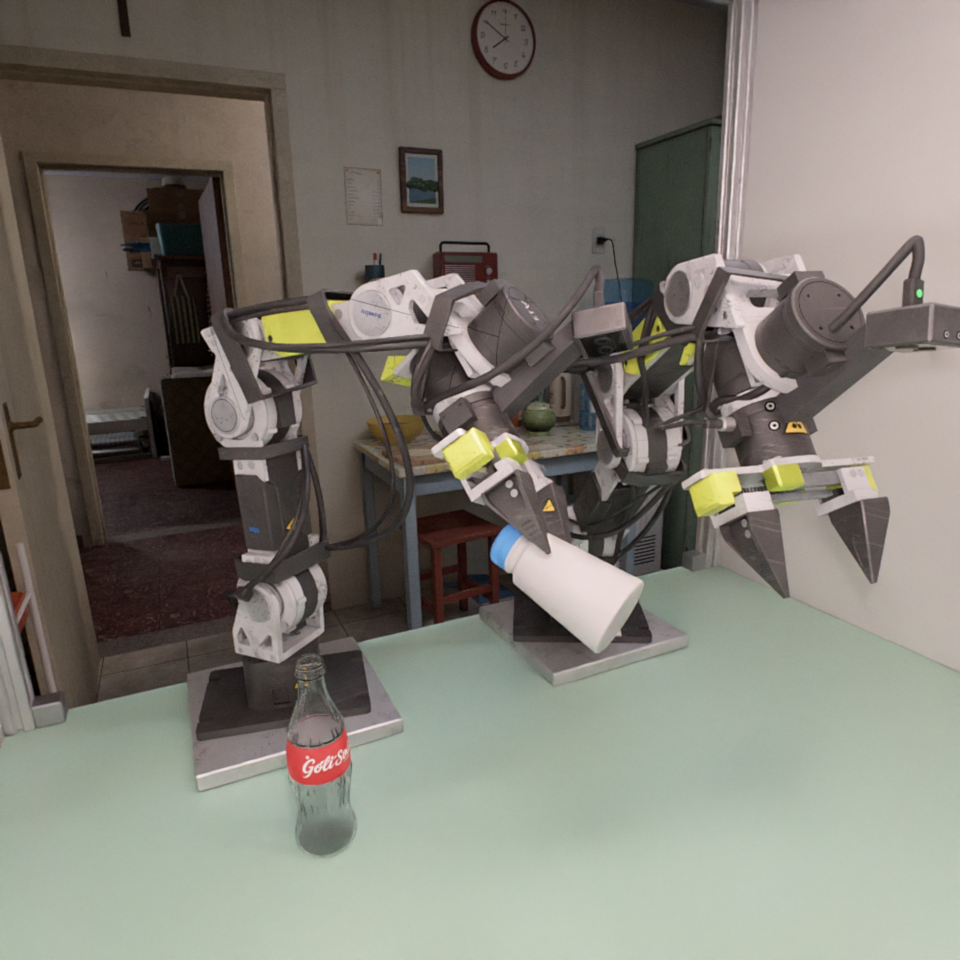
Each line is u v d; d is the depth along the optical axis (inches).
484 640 35.33
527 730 27.67
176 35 85.35
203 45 86.89
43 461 75.81
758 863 20.68
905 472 32.08
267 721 26.91
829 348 16.89
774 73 35.54
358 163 98.75
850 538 19.15
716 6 117.38
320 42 92.78
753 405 19.26
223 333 23.27
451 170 104.98
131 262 245.79
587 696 29.98
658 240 115.97
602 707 29.12
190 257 194.30
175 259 192.81
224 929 18.88
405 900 19.74
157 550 144.79
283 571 26.14
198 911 19.48
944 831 21.63
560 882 20.23
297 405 26.15
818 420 36.11
